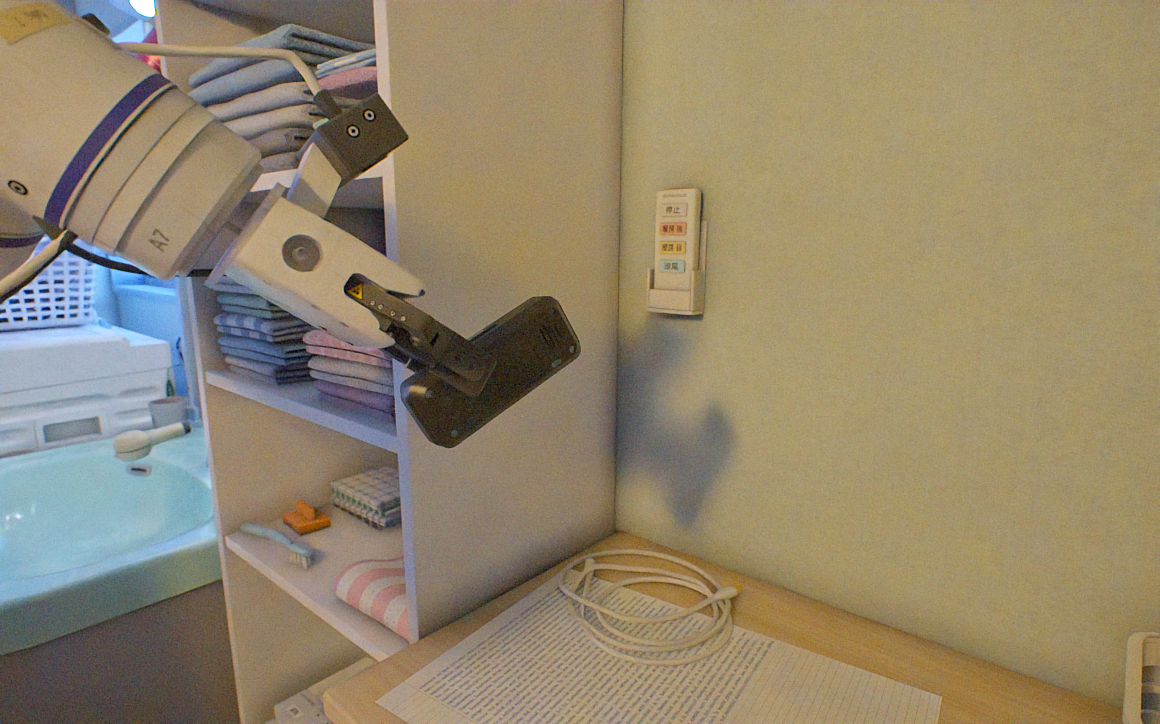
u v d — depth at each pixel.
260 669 1.105
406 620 0.747
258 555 0.963
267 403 0.840
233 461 1.023
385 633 0.773
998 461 0.600
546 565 0.819
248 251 0.339
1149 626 0.545
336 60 0.666
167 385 1.720
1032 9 0.534
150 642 1.025
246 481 1.044
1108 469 0.547
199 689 1.094
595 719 0.548
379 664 0.619
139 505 1.464
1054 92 0.532
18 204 0.308
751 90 0.699
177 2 0.881
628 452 0.890
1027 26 0.537
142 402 1.691
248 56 0.362
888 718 0.551
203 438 1.623
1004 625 0.617
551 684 0.592
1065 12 0.520
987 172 0.571
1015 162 0.557
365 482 1.131
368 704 0.565
